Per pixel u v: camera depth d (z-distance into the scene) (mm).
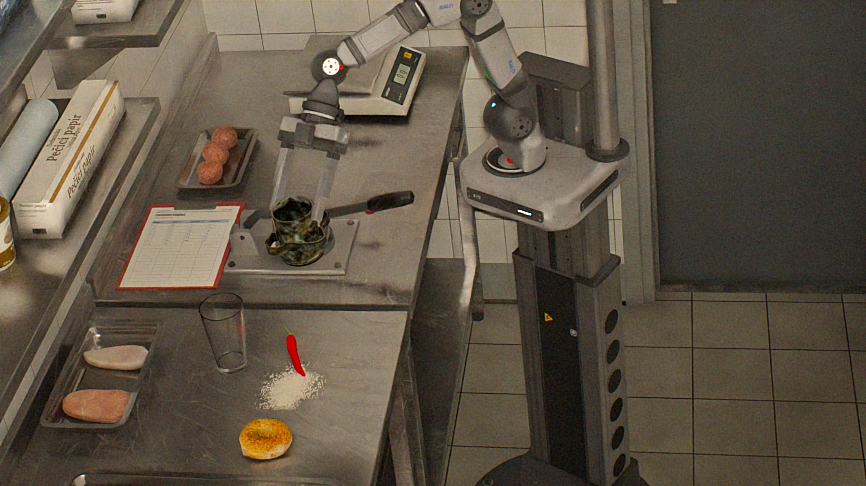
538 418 3829
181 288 3480
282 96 4141
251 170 3856
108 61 3666
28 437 3108
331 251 3509
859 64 4208
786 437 4073
